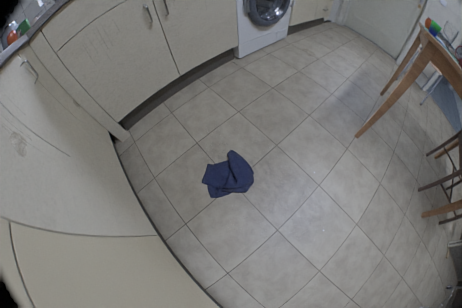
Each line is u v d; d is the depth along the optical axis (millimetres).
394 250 573
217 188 766
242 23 885
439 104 1042
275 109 951
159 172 817
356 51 1277
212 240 680
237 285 592
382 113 611
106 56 489
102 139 626
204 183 781
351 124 901
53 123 281
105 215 343
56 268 98
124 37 491
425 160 771
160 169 824
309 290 560
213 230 699
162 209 739
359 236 642
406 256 537
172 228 702
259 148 853
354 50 1282
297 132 885
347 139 859
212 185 773
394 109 960
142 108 918
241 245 669
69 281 106
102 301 136
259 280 599
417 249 534
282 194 755
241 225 705
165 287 331
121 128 828
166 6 489
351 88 1032
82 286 124
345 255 612
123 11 392
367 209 693
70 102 441
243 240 678
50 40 211
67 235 172
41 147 199
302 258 630
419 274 447
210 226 706
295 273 603
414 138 850
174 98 1021
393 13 876
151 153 863
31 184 131
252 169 809
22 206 87
